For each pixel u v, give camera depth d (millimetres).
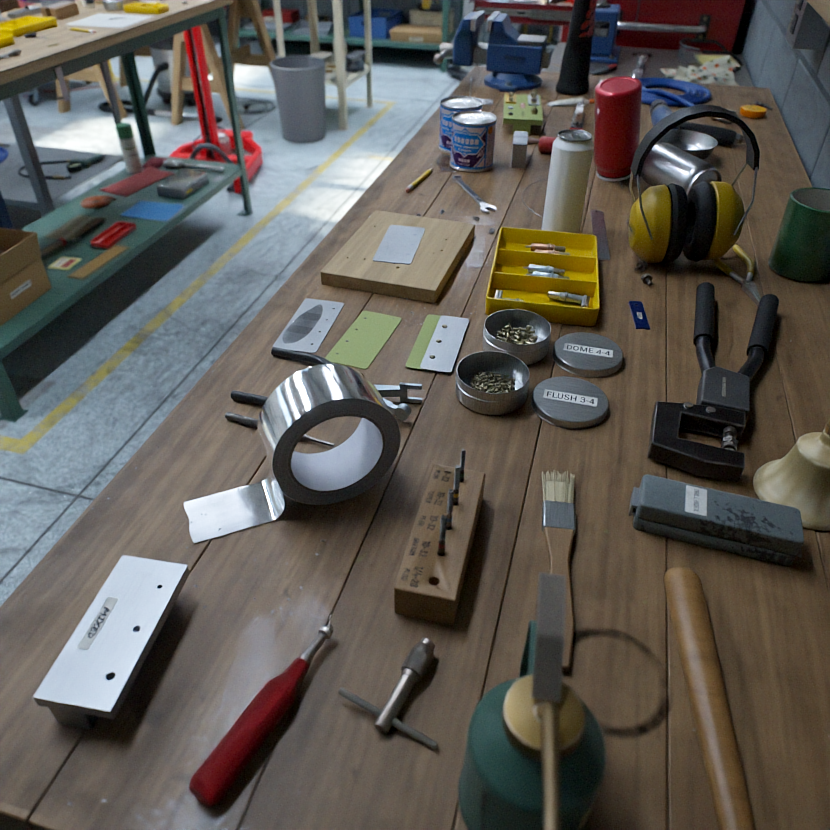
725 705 434
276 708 431
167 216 2666
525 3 2286
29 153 2680
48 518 1766
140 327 2467
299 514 578
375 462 580
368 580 527
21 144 2662
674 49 2203
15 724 439
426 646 466
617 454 639
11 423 2054
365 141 4042
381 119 4370
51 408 2110
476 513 546
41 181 2761
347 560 541
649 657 479
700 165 1041
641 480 613
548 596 371
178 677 464
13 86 1854
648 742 433
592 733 359
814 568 539
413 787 411
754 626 498
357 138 4079
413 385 681
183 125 4244
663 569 537
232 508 582
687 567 539
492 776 346
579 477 615
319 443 647
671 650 483
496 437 656
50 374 2245
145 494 595
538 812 336
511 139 1326
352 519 574
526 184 1150
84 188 3456
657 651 482
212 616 501
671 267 925
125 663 440
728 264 934
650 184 1133
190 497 592
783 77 1560
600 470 622
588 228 1018
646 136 847
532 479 613
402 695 445
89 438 2005
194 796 402
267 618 500
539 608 367
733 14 2107
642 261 911
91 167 3128
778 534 527
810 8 1238
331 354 759
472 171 1187
